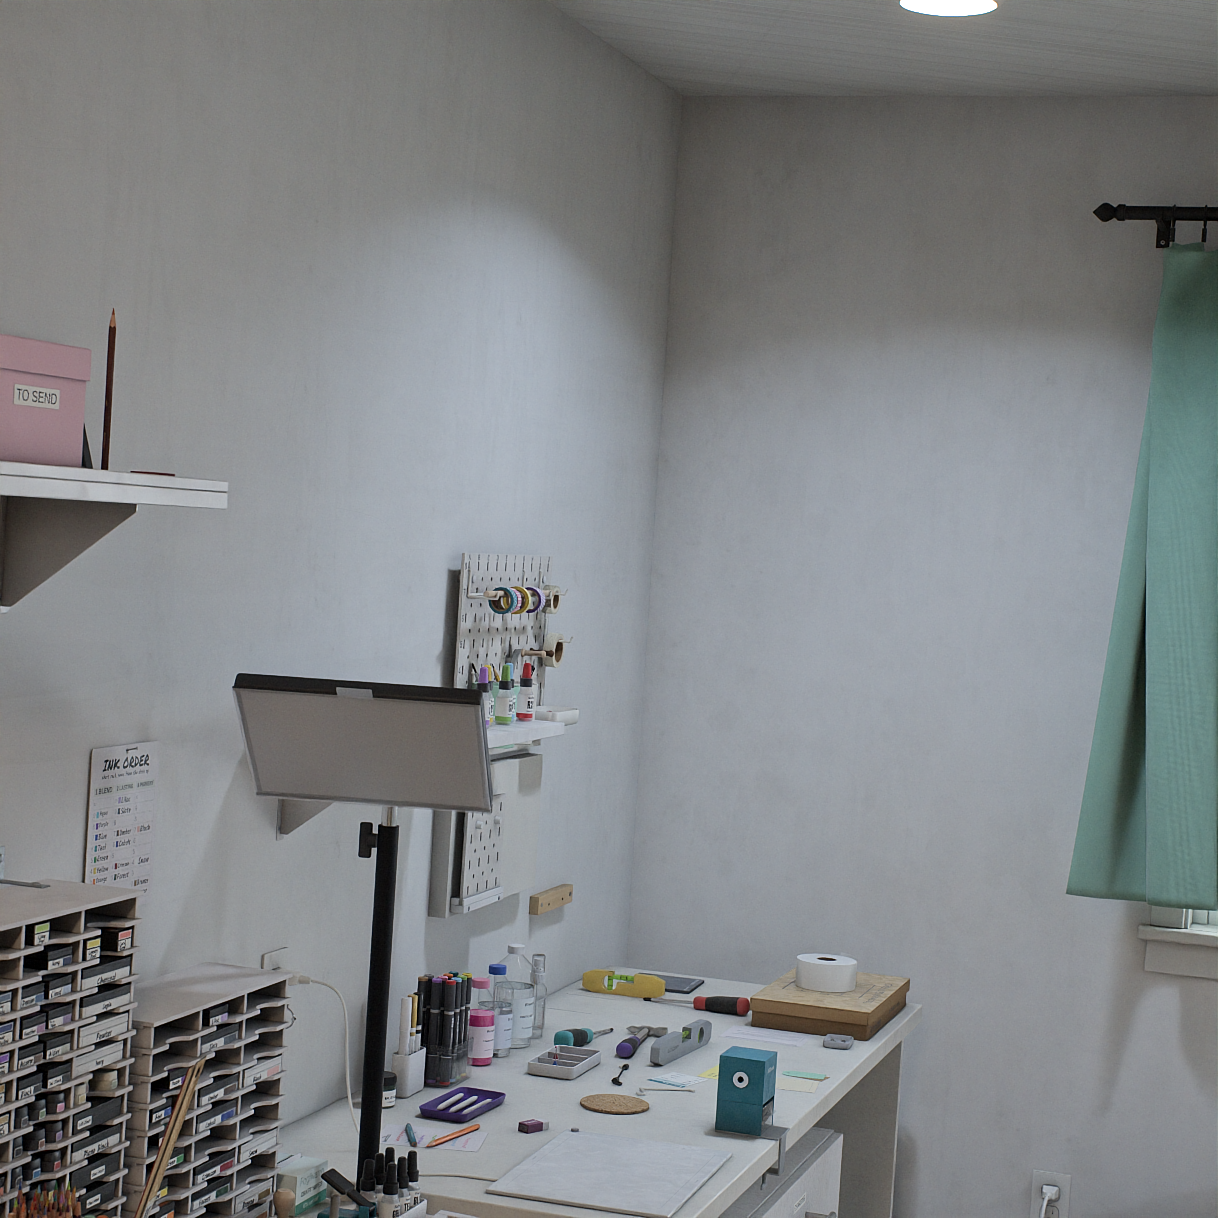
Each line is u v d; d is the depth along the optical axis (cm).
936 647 438.8
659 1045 363.5
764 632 449.2
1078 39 383.1
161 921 278.2
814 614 446.1
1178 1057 425.8
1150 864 412.2
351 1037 334.0
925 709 439.6
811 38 394.9
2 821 244.1
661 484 455.3
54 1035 227.6
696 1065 366.6
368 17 315.2
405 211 331.4
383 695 259.3
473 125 353.2
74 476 216.8
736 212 450.0
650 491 451.8
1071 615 430.9
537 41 376.4
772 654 448.7
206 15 273.1
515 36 367.1
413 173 333.1
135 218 261.0
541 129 381.0
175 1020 255.3
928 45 394.6
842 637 444.4
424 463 344.4
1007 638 434.6
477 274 359.0
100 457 257.5
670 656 455.2
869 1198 429.7
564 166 392.6
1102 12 363.5
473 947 378.0
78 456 220.5
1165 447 413.4
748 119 449.0
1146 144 425.7
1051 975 432.8
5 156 236.0
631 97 423.7
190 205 272.6
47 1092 228.1
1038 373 432.3
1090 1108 430.9
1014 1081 435.2
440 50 339.2
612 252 419.7
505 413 374.6
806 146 445.5
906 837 441.0
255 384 291.4
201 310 276.9
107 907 240.2
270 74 289.4
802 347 446.2
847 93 440.3
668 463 454.8
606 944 445.6
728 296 450.7
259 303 290.9
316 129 302.6
